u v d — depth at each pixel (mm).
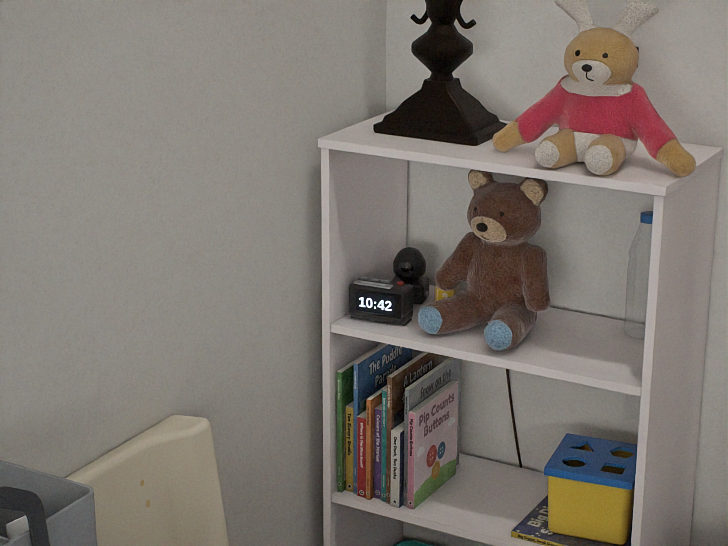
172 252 2312
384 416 2691
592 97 2369
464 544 3024
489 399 2899
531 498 2761
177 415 2359
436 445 2757
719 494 2711
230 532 2594
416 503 2722
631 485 2517
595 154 2309
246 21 2385
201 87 2308
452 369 2801
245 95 2416
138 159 2200
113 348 2221
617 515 2550
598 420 2793
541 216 2734
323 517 2795
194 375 2419
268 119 2487
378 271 2794
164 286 2308
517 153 2469
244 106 2419
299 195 2612
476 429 2933
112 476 2199
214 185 2381
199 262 2379
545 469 2568
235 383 2530
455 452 2838
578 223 2701
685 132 2555
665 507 2571
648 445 2425
